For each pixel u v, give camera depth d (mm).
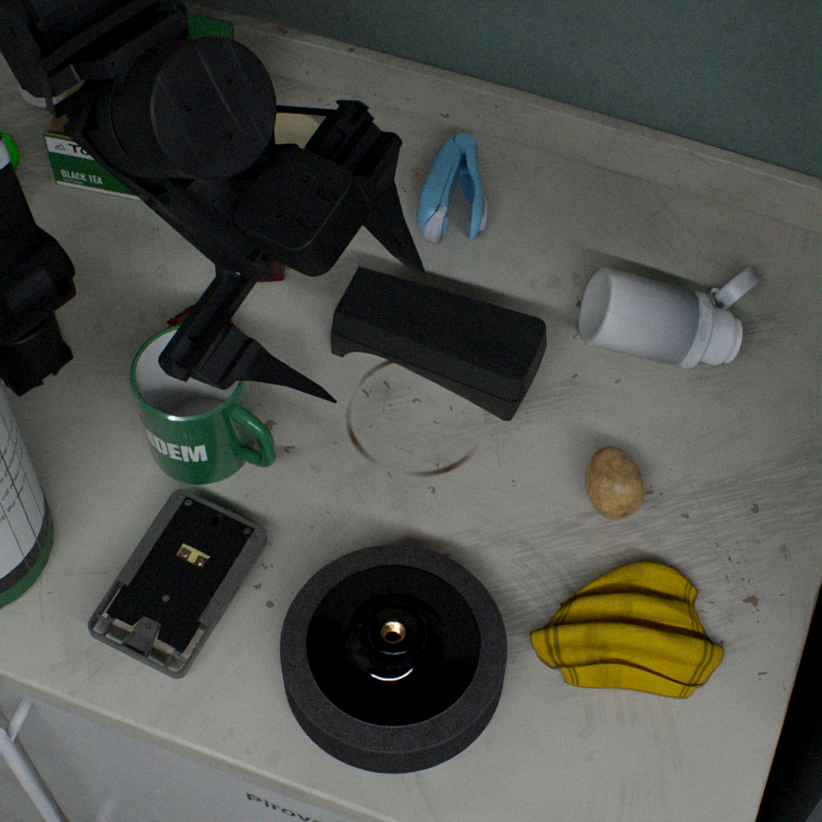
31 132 1299
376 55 1283
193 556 1066
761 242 1251
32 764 1339
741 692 1045
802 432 1155
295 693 994
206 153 660
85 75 682
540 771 1013
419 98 1297
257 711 1031
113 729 1049
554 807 1000
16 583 1050
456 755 1016
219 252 757
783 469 1138
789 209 1246
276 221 691
